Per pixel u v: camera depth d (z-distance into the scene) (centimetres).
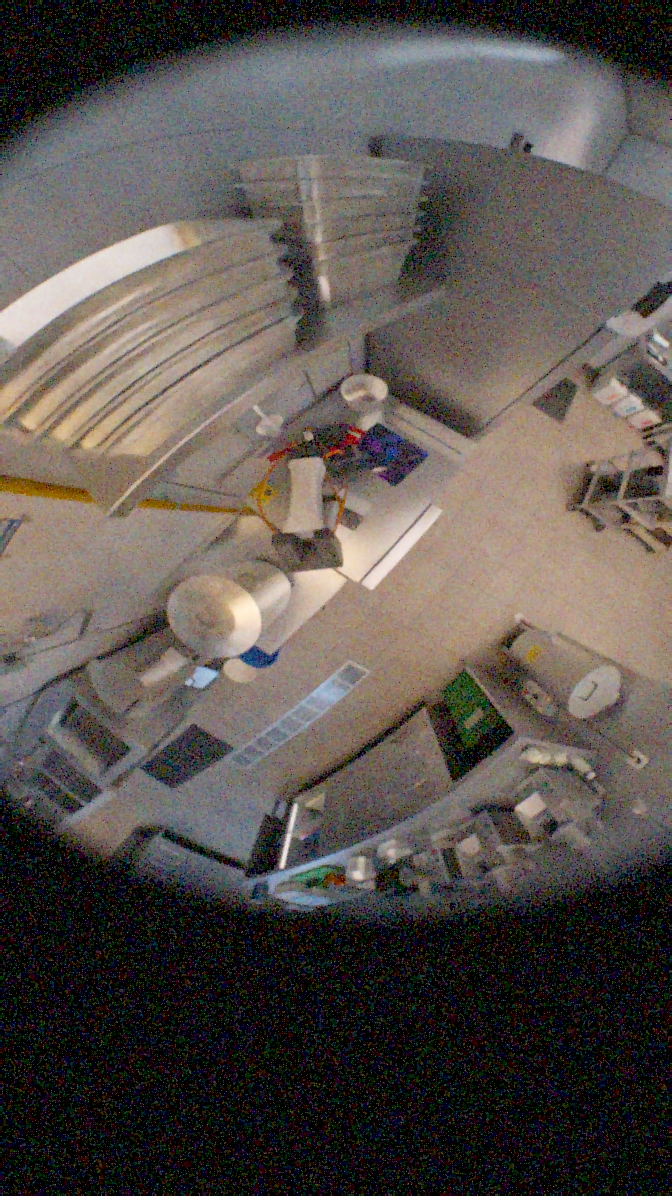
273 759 85.1
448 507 172.9
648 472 139.9
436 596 148.8
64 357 8.5
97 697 41.7
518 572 159.1
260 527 118.7
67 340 8.0
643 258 18.0
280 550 30.5
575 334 37.4
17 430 8.9
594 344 36.7
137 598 71.0
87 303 7.1
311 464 41.1
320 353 29.6
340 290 29.1
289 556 31.6
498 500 178.6
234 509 88.5
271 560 113.2
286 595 96.6
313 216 15.7
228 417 25.3
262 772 77.1
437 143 14.3
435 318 54.4
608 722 57.8
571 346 40.3
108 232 11.0
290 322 21.4
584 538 173.3
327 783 69.3
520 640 124.9
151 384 15.7
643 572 165.3
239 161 12.0
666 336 153.8
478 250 32.3
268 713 103.8
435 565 156.7
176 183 10.7
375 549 70.5
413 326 61.1
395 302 34.1
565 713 79.8
